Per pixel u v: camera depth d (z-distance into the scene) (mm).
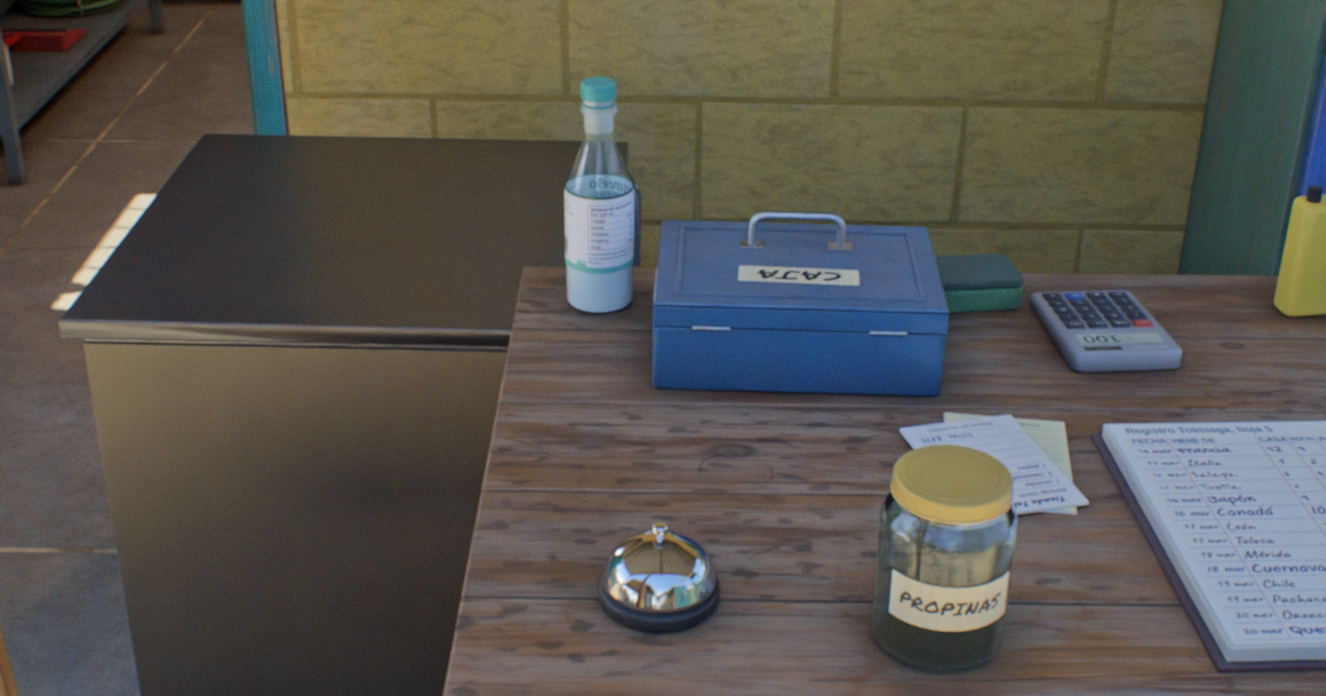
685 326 1423
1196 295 1637
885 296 1430
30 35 4659
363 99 2819
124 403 1896
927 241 1535
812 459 1352
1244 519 1251
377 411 1894
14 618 2619
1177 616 1169
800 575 1207
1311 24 2355
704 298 1421
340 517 1960
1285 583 1178
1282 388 1469
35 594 2676
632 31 2764
